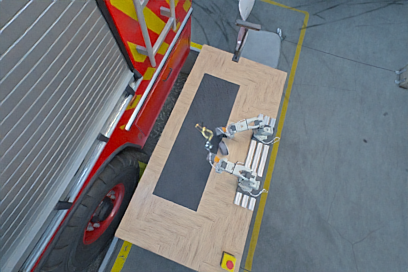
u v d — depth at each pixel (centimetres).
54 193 81.3
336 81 228.1
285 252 164.6
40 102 59.8
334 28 255.7
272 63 170.8
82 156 87.6
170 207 105.2
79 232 119.5
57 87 63.6
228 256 94.6
